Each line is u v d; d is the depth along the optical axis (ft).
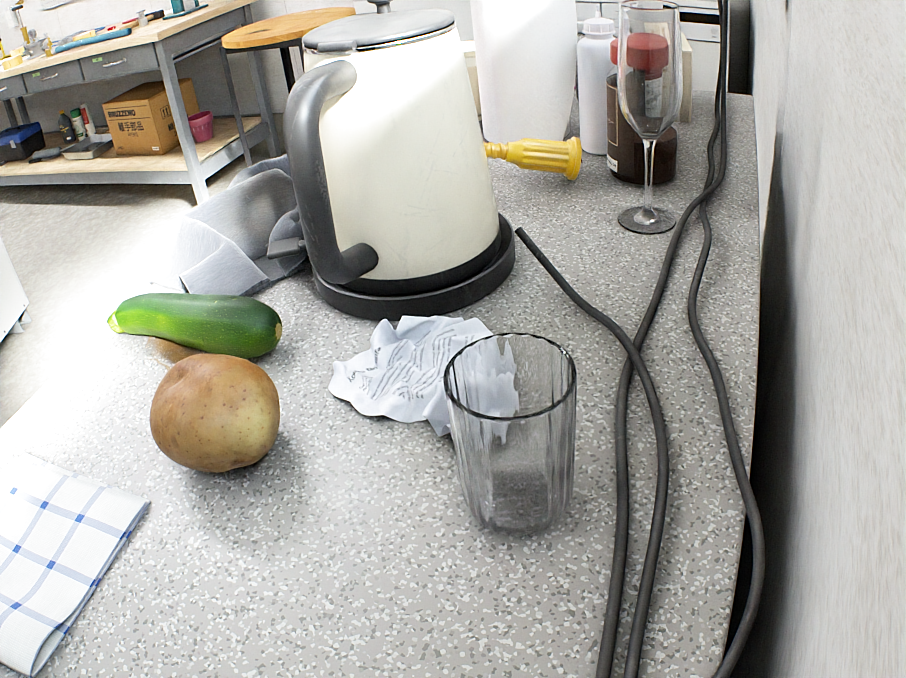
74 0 10.924
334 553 1.219
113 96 12.092
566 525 1.216
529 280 1.897
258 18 9.887
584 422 1.428
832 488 1.001
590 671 0.969
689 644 0.978
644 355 1.580
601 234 2.064
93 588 1.164
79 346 7.210
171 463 1.452
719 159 2.457
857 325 1.015
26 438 1.563
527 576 1.136
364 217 1.689
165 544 1.259
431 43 1.509
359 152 1.599
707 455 1.304
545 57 2.459
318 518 1.292
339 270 1.580
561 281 1.785
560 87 2.535
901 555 0.590
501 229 2.031
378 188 1.638
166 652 1.050
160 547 1.253
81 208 10.925
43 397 1.704
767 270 3.018
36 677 0.991
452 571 1.163
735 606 1.897
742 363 1.512
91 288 8.338
